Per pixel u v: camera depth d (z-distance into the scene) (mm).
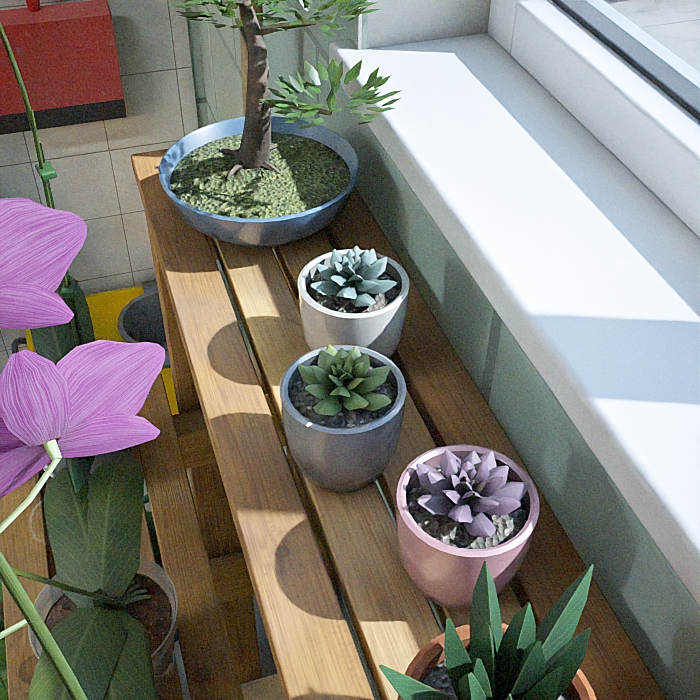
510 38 817
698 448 481
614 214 641
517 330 576
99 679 679
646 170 660
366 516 595
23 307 285
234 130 868
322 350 586
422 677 433
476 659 387
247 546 577
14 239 270
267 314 743
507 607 547
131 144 1828
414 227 788
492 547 494
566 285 581
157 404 1085
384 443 574
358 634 545
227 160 827
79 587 761
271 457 631
